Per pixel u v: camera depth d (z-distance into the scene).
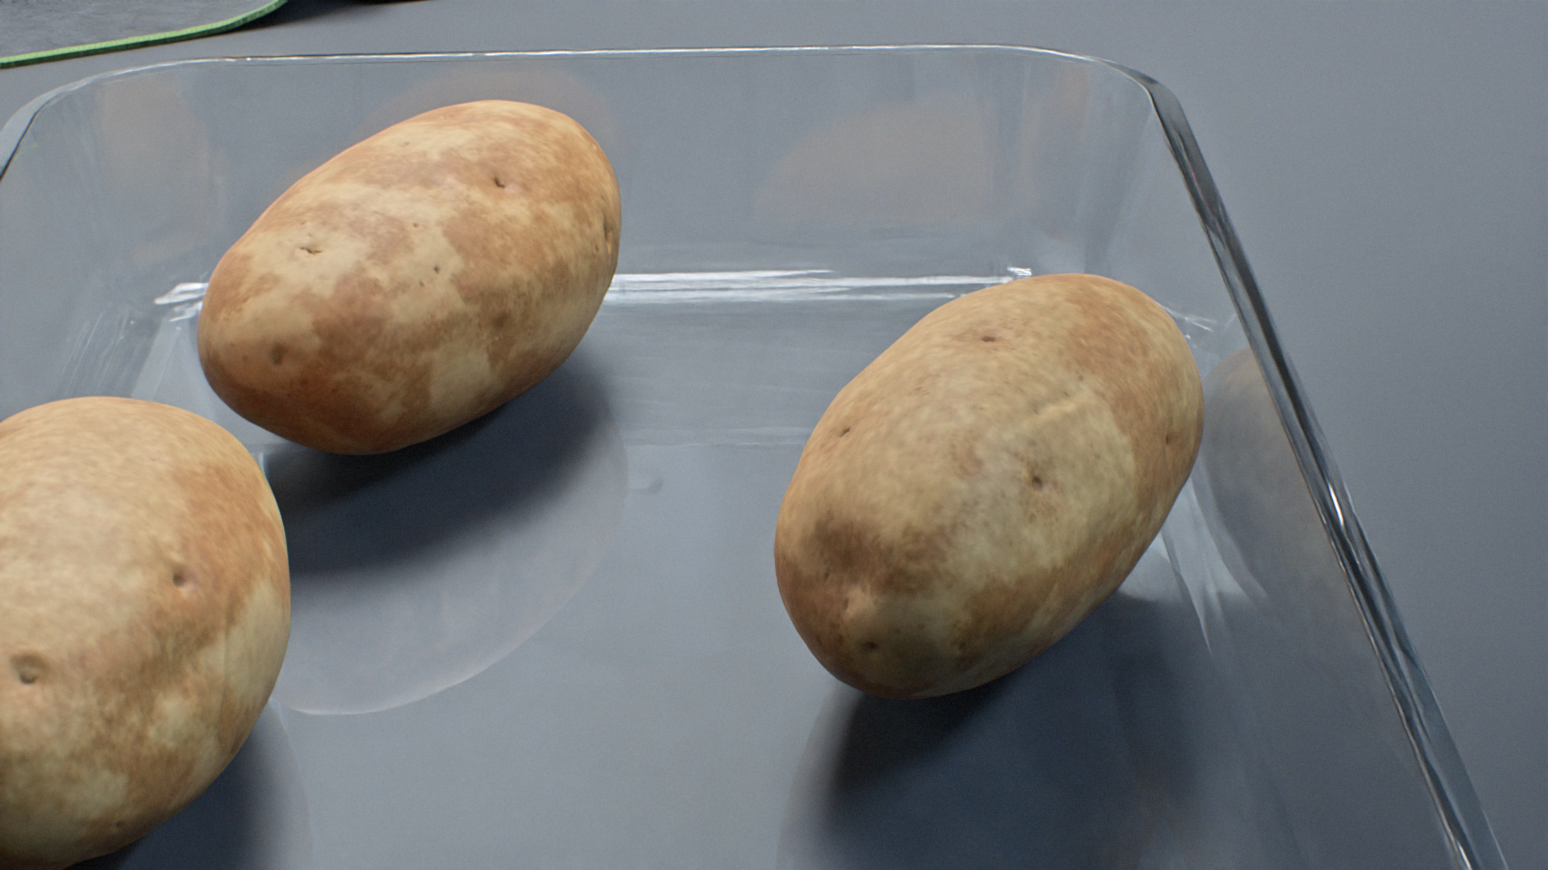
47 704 0.469
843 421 0.534
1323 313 0.734
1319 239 0.777
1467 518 0.637
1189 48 0.914
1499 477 0.654
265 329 0.602
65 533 0.490
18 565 0.483
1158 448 0.547
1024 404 0.522
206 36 0.932
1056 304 0.553
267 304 0.604
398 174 0.633
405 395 0.613
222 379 0.610
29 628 0.474
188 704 0.489
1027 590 0.511
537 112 0.678
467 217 0.628
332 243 0.613
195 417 0.550
